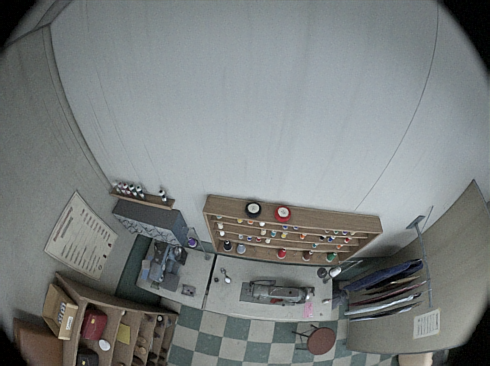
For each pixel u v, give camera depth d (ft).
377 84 1.116
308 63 1.209
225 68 1.395
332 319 5.377
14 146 0.822
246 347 4.898
